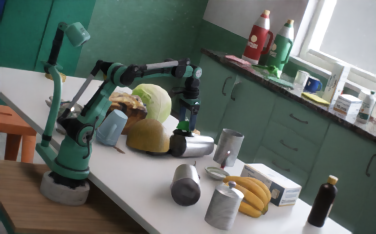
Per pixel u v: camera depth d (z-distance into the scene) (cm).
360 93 434.2
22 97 253.6
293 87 449.1
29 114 236.8
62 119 196.2
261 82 444.5
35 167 215.0
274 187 229.6
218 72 477.8
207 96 484.0
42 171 213.7
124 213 203.4
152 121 236.9
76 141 194.0
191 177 200.8
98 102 195.6
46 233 177.7
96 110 195.2
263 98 444.7
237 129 459.6
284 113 430.5
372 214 376.8
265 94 443.7
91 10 453.6
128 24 535.0
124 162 221.4
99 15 515.3
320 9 499.9
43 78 290.4
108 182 199.9
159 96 261.4
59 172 195.0
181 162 241.0
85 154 195.6
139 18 539.3
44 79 289.3
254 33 496.3
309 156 413.0
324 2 497.8
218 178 233.2
